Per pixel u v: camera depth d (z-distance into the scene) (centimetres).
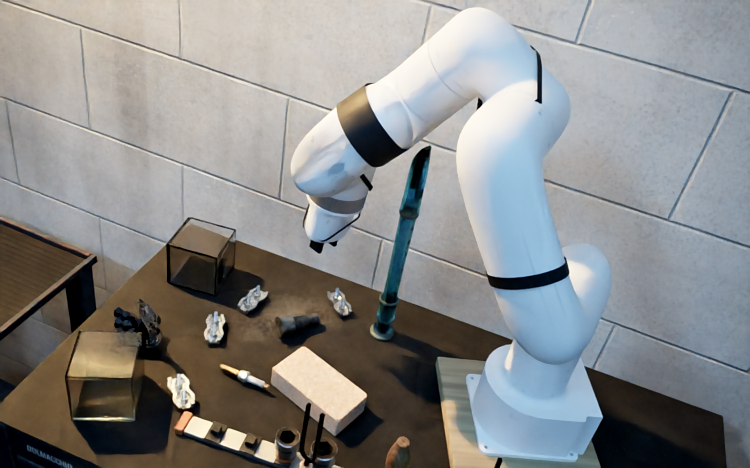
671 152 95.5
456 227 114.7
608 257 107.2
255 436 87.4
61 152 141.0
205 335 99.2
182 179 132.4
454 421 92.9
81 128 135.4
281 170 122.3
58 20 123.8
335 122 77.0
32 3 124.0
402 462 72.1
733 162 93.2
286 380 92.6
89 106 131.7
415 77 74.3
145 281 107.8
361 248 124.6
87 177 142.0
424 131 78.3
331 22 104.4
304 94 112.5
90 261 136.1
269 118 117.6
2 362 193.7
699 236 100.2
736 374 109.4
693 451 97.8
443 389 97.0
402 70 76.1
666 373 114.2
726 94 89.2
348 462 87.8
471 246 115.5
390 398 96.8
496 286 69.9
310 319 103.9
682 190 97.7
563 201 105.2
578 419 86.5
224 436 87.1
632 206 101.6
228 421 89.9
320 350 101.9
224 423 89.5
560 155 101.6
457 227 114.6
